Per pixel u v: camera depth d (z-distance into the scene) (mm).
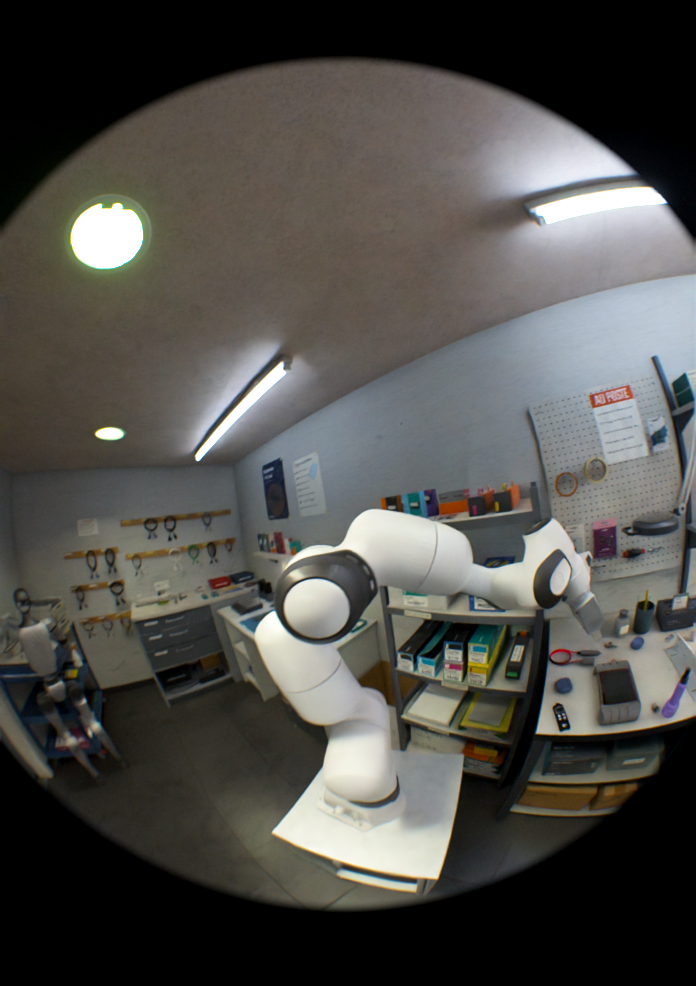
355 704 276
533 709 672
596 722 188
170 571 1980
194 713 1211
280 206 309
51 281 184
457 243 435
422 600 794
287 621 231
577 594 312
